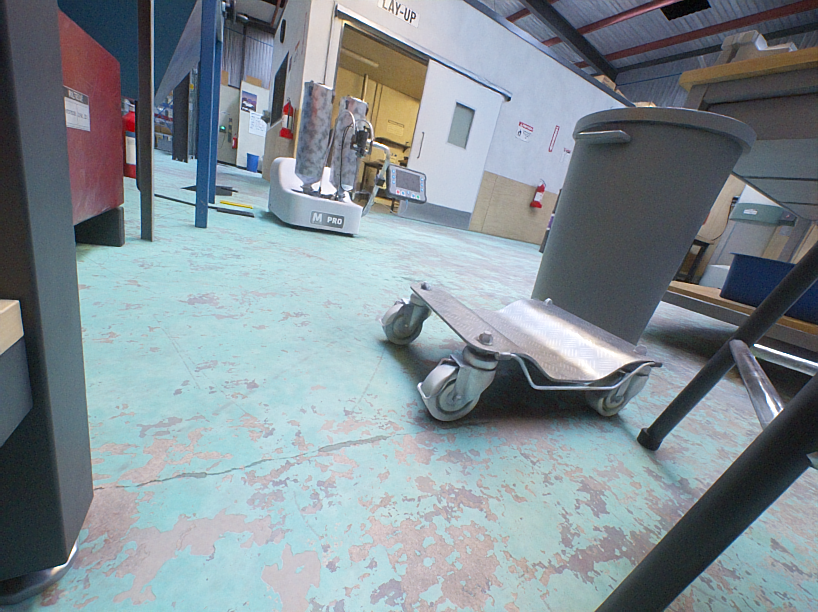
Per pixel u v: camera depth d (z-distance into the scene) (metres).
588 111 6.262
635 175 0.792
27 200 0.139
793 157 1.104
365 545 0.277
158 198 1.723
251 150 11.739
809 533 0.412
